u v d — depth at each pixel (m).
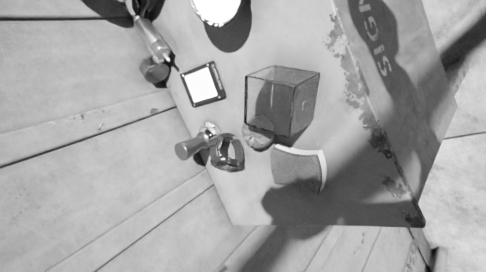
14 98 0.471
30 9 0.509
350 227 1.077
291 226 0.850
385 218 0.448
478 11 1.109
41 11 0.519
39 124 0.477
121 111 0.565
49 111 0.495
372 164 0.428
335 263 0.959
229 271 0.657
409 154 0.487
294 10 0.414
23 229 0.444
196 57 0.559
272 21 0.439
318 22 0.401
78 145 0.510
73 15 0.551
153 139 0.604
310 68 0.429
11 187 0.445
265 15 0.443
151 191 0.577
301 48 0.427
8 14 0.489
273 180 0.555
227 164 0.522
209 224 0.654
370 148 0.421
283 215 0.574
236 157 0.575
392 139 0.453
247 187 0.607
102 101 0.553
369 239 1.151
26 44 0.499
